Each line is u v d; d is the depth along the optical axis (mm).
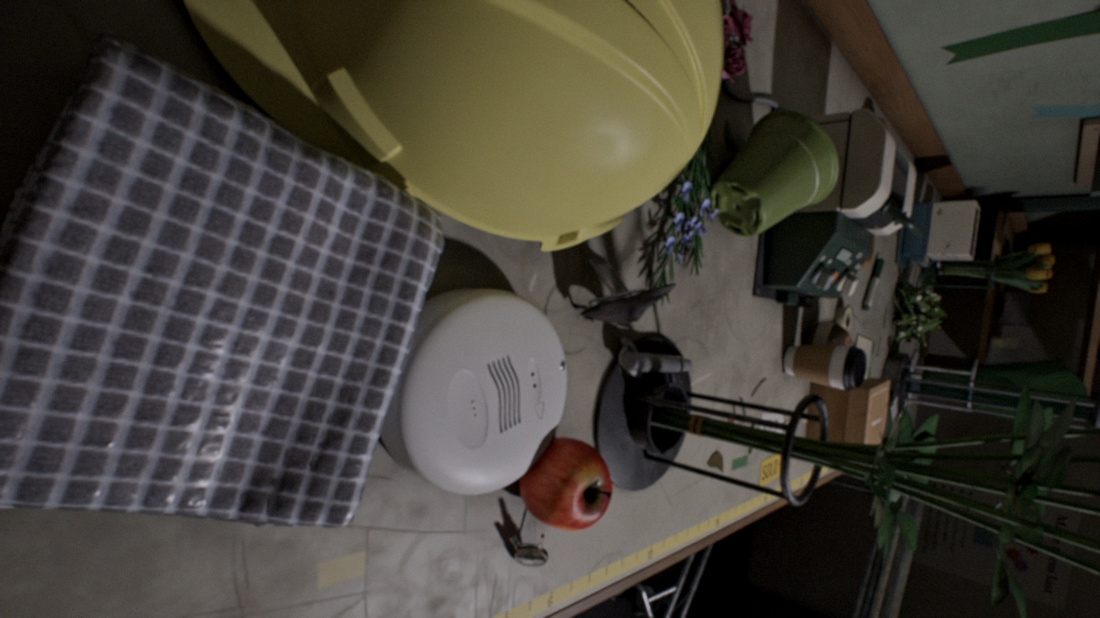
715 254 636
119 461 201
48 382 183
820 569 2604
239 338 221
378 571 354
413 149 270
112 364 194
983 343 1641
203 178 203
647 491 587
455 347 334
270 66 256
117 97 182
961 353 2231
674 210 552
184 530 269
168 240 197
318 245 239
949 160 1314
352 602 342
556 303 448
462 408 344
